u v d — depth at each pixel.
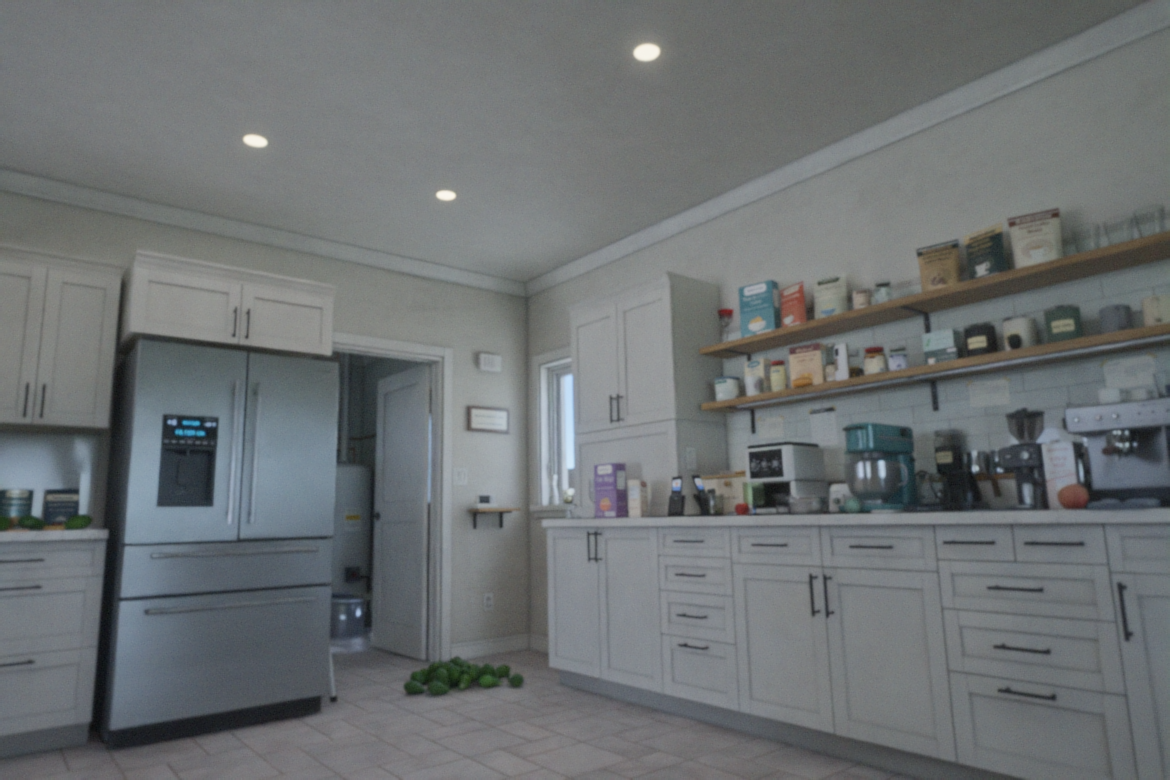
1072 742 2.177
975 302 3.067
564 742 3.080
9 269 3.420
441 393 5.135
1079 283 2.785
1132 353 2.636
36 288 3.475
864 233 3.513
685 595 3.391
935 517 2.505
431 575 4.963
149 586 3.211
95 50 2.788
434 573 4.956
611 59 2.912
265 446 3.597
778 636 2.994
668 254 4.541
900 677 2.592
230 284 3.779
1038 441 2.846
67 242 3.869
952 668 2.451
